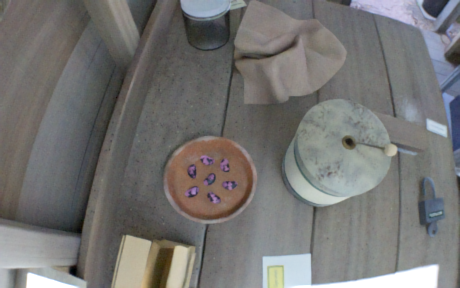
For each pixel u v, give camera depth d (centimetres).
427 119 39.7
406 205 34.7
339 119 27.7
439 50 155.1
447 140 38.3
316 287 31.2
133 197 35.9
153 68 42.6
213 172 36.6
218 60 43.9
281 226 34.3
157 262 29.3
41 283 20.9
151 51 40.3
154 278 28.8
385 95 41.5
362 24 47.6
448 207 34.0
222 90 41.8
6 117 19.4
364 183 25.2
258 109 40.5
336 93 41.5
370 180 25.3
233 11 48.3
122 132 34.6
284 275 31.7
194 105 40.9
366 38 46.2
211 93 41.6
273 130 39.2
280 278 31.5
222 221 32.8
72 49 28.2
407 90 41.9
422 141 34.7
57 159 28.6
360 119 27.7
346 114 27.9
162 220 34.8
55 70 25.9
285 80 39.2
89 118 35.1
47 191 26.9
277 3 49.3
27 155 23.1
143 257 23.0
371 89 41.9
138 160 37.8
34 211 24.4
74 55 28.8
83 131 33.9
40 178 25.5
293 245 33.4
